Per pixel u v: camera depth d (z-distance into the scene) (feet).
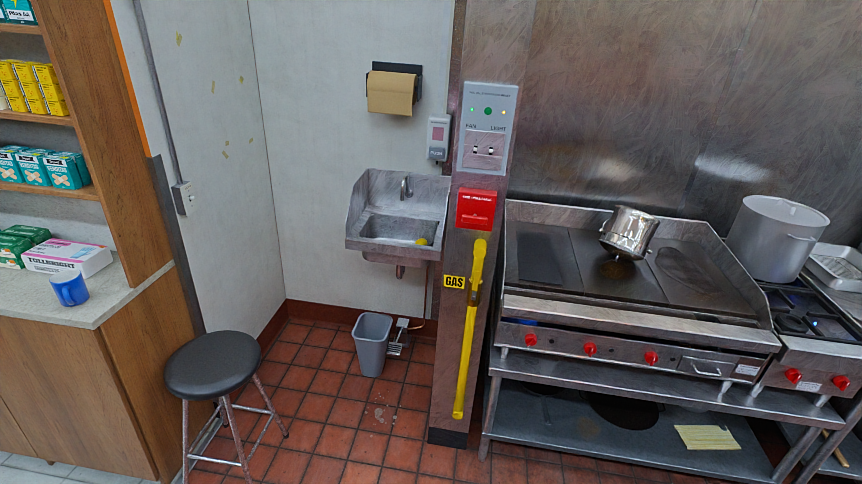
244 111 6.386
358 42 6.153
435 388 6.005
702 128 6.005
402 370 7.847
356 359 8.015
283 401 7.110
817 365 4.609
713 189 6.381
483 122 4.058
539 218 6.726
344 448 6.446
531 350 5.208
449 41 5.968
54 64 3.646
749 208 5.599
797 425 5.996
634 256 5.563
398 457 6.371
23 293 4.607
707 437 6.190
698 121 5.969
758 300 5.033
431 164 6.867
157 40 4.589
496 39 3.793
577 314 4.802
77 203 5.144
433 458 6.389
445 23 5.862
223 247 6.285
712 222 6.621
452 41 5.959
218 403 6.233
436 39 5.981
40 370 4.815
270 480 5.965
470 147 4.175
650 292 5.283
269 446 6.410
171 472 5.838
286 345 8.223
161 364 5.373
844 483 6.433
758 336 4.654
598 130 6.226
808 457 5.567
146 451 5.354
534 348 5.207
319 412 6.967
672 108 5.940
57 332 4.448
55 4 3.557
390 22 5.965
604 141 6.287
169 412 5.641
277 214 7.761
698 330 4.683
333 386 7.440
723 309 5.066
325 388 7.392
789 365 4.663
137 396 5.034
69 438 5.423
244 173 6.595
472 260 4.918
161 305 5.242
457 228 4.749
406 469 6.219
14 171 4.341
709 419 6.497
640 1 5.409
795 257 5.428
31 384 4.974
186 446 5.490
